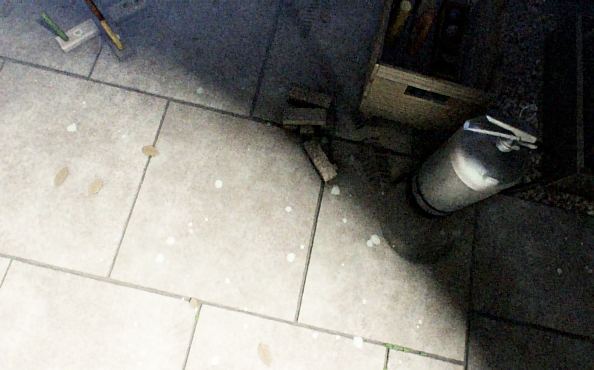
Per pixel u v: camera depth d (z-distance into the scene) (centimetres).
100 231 104.1
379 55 91.5
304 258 106.0
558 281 109.7
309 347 99.7
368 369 99.3
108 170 108.9
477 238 111.4
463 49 116.7
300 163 113.8
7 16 119.9
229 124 115.6
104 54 118.9
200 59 121.0
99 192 107.0
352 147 116.3
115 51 117.2
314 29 127.2
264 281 103.4
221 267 103.6
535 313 106.6
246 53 122.9
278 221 108.3
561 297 108.5
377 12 131.2
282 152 114.3
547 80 125.9
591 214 116.3
